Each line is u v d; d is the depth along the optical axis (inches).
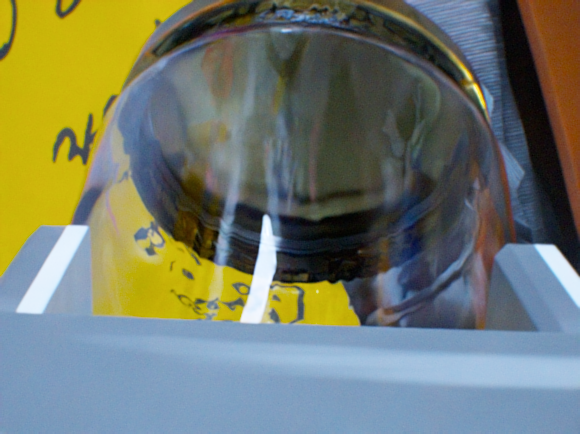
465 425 3.41
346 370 3.70
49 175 19.67
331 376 3.66
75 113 19.21
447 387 3.62
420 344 3.88
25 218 20.08
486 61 15.49
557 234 16.64
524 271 5.97
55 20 19.33
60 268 5.70
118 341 3.82
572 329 5.14
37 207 19.89
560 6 15.37
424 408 3.50
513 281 5.98
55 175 19.59
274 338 3.88
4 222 20.41
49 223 19.74
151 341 3.83
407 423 3.42
